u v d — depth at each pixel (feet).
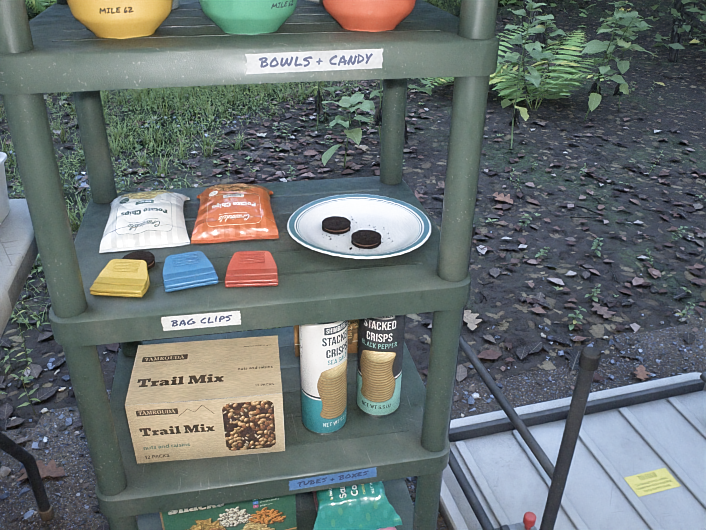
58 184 2.404
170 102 14.216
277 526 3.987
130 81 2.212
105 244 3.124
